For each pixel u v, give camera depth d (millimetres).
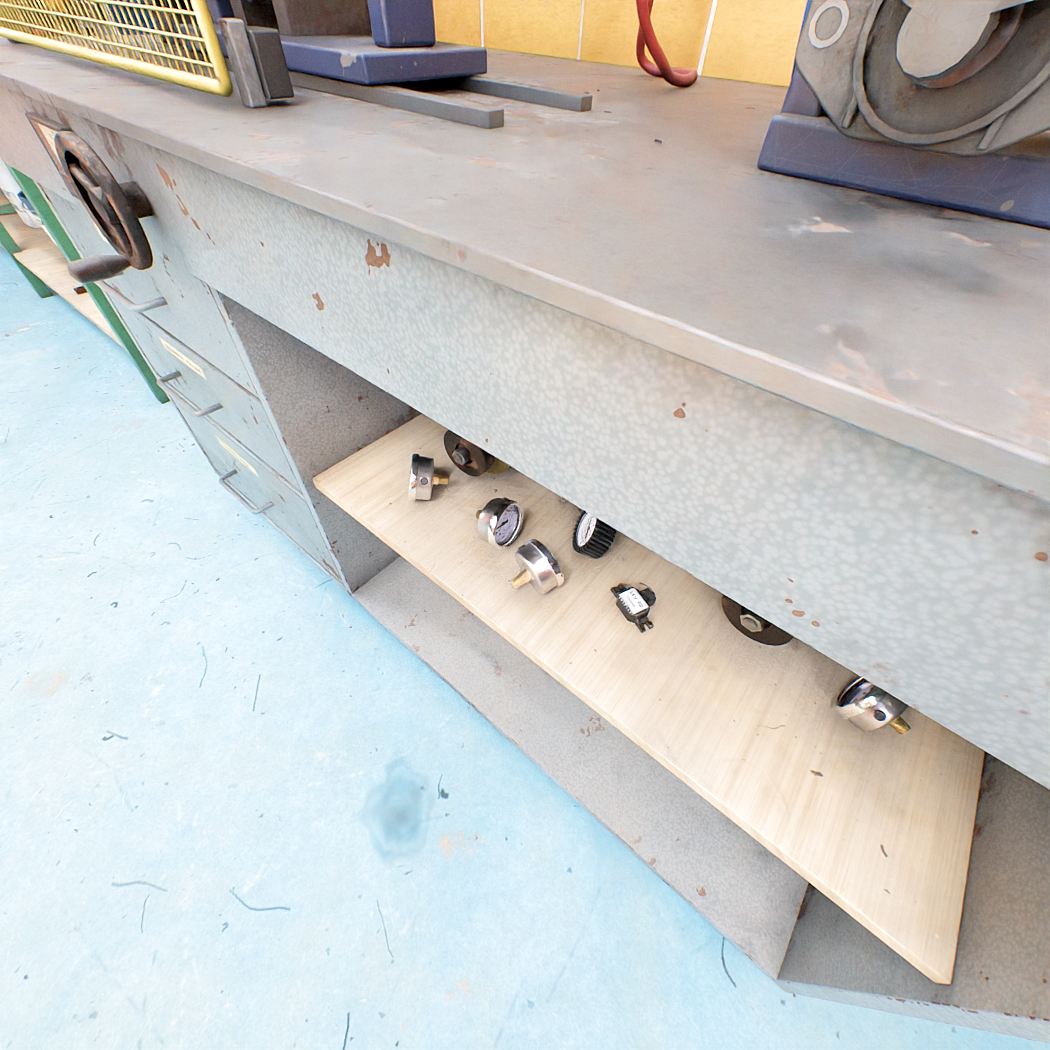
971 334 162
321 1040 619
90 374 1600
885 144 238
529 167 289
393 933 691
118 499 1231
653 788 732
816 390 144
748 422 180
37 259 1796
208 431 953
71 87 414
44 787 797
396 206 230
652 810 712
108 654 955
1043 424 128
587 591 603
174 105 377
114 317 1306
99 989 643
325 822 779
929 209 260
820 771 472
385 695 920
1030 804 404
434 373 294
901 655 194
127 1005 634
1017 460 122
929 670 190
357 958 672
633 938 697
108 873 725
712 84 593
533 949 685
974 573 158
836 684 533
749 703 515
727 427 186
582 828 786
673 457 212
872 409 137
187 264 458
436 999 648
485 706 806
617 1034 633
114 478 1281
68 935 677
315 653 972
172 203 401
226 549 1138
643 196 257
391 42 418
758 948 613
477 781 827
